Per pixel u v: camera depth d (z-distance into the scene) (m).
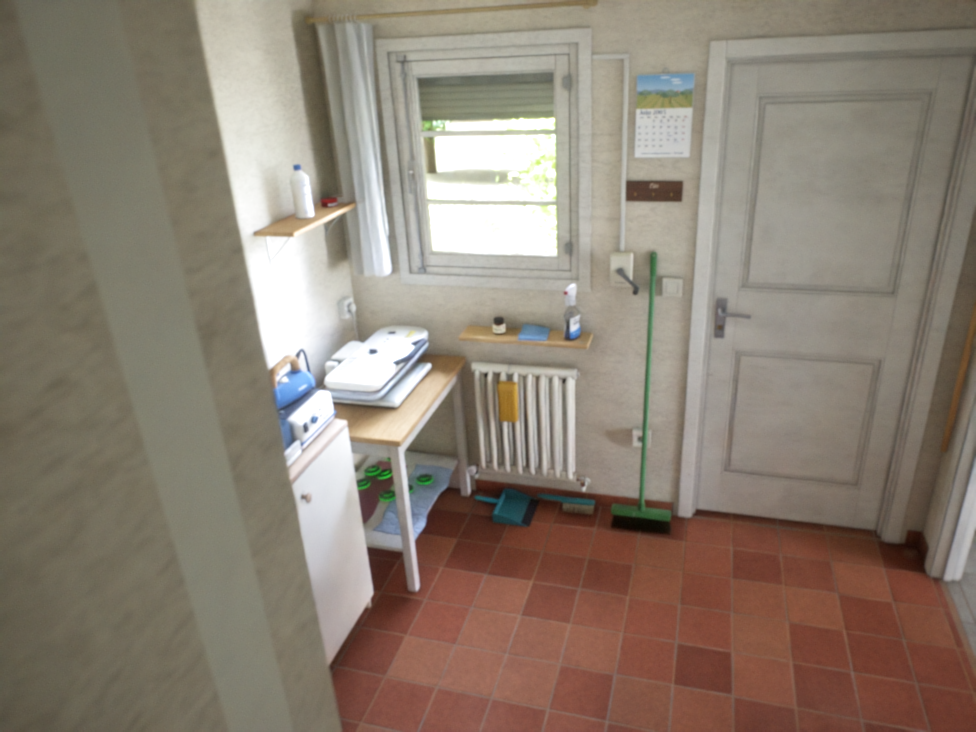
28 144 0.241
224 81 2.452
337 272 3.294
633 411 3.303
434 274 3.282
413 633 2.868
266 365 0.382
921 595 2.918
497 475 3.666
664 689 2.568
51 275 0.253
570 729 2.440
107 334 0.278
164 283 0.306
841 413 3.105
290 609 0.423
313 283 3.100
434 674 2.679
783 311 2.988
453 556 3.279
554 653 2.741
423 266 3.289
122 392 0.288
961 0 2.352
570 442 3.309
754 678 2.592
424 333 3.268
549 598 3.007
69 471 0.266
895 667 2.605
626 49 2.685
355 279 3.415
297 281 2.978
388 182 3.165
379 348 3.130
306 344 3.081
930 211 2.686
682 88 2.680
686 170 2.804
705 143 2.734
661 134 2.767
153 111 0.293
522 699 2.559
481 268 3.214
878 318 2.896
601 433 3.397
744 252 2.936
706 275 2.941
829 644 2.715
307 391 2.554
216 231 0.335
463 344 3.401
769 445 3.258
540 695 2.571
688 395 3.183
